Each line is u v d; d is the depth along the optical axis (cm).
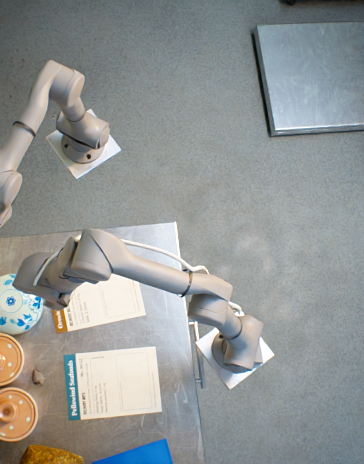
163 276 117.5
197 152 279.5
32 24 287.4
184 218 271.7
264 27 288.8
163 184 274.5
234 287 266.4
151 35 291.4
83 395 163.2
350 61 288.7
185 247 268.7
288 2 299.1
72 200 269.1
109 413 162.7
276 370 259.6
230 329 138.0
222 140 281.9
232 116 285.2
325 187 281.1
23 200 267.1
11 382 162.3
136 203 271.3
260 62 287.8
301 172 281.7
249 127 284.6
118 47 288.4
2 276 160.8
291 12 301.4
